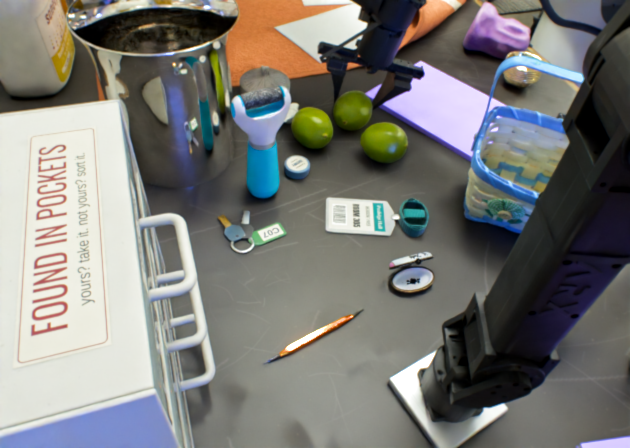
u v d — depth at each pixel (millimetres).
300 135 748
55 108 410
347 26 1044
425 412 504
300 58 951
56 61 799
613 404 535
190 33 703
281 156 766
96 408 252
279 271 622
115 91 597
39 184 351
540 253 321
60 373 263
